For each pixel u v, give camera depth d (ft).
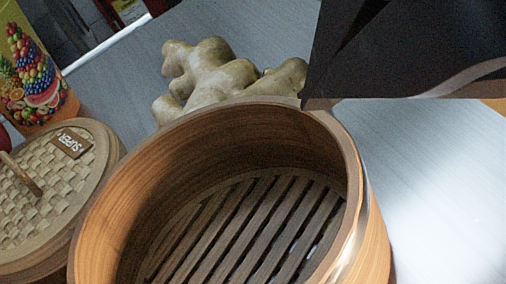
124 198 0.974
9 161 1.172
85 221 0.892
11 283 1.134
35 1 5.036
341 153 0.810
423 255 0.832
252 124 0.974
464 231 0.829
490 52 0.253
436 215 0.873
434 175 0.931
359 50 0.370
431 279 0.797
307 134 0.914
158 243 1.034
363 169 0.735
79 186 1.169
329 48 0.414
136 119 1.450
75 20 7.268
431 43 0.287
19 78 1.427
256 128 0.979
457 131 0.977
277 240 0.926
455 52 0.268
